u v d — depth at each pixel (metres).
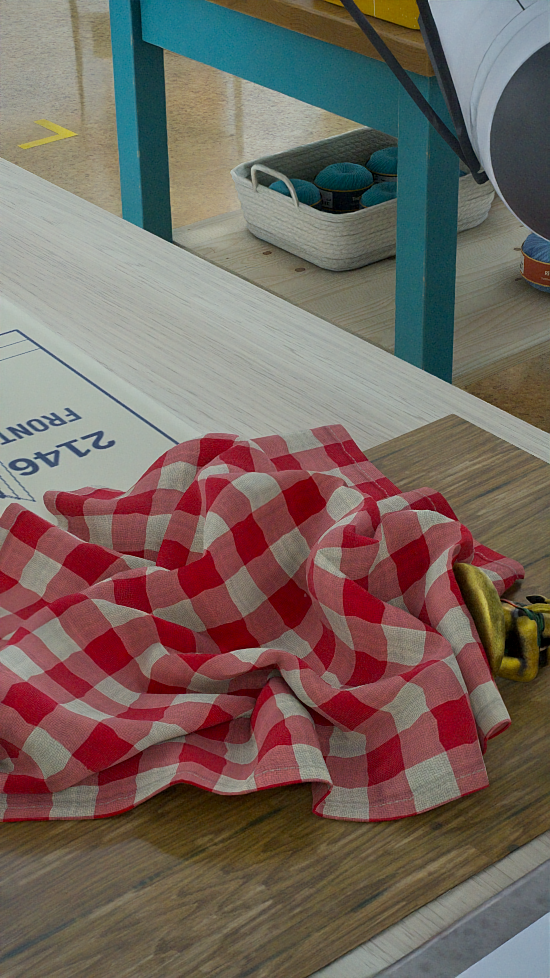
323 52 2.309
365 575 0.807
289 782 0.722
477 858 0.711
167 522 0.886
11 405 1.044
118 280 1.191
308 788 0.749
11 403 1.046
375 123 2.275
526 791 0.745
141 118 2.673
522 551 0.900
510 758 0.763
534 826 0.727
